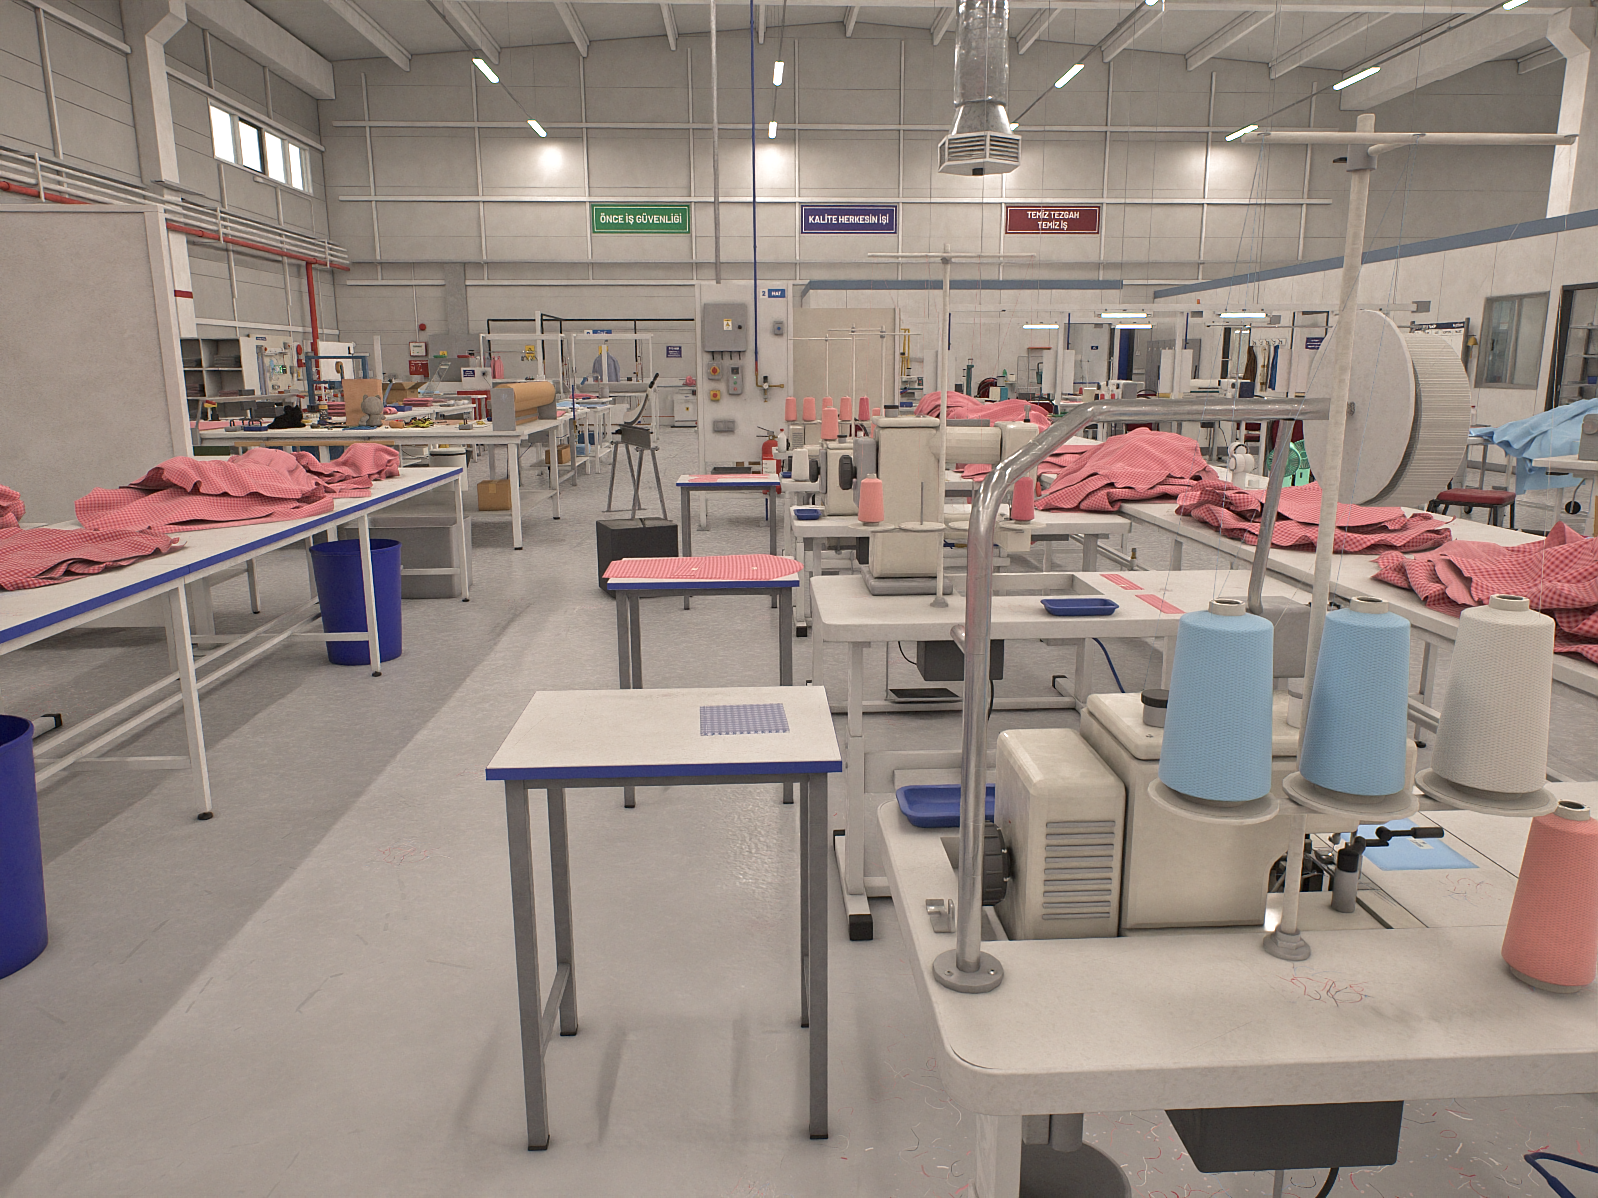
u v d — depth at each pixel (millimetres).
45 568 2816
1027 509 2346
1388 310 11573
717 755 1703
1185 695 866
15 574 2765
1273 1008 926
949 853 1270
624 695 2016
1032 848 1045
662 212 23179
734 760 1681
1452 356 1000
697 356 8486
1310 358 19434
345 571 4691
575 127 22703
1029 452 939
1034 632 2336
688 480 5791
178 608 3041
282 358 20405
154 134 15736
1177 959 1003
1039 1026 902
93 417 4833
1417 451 993
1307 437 1148
